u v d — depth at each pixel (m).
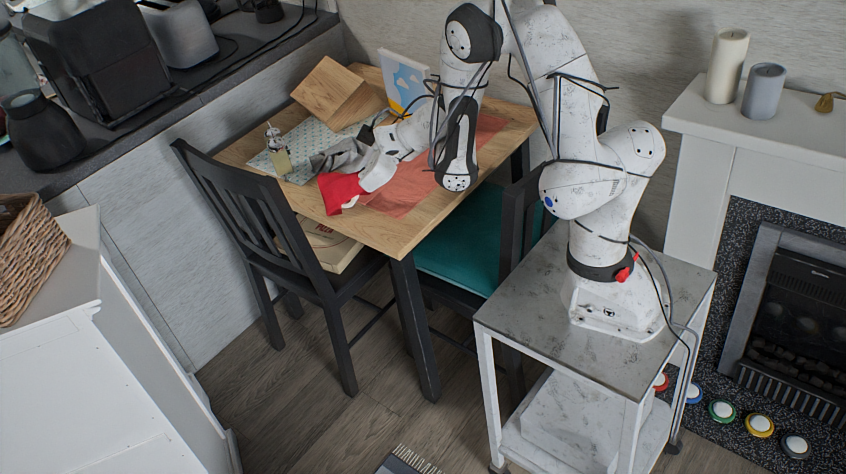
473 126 1.324
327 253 1.929
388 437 1.994
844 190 1.318
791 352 1.804
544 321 1.310
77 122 1.904
